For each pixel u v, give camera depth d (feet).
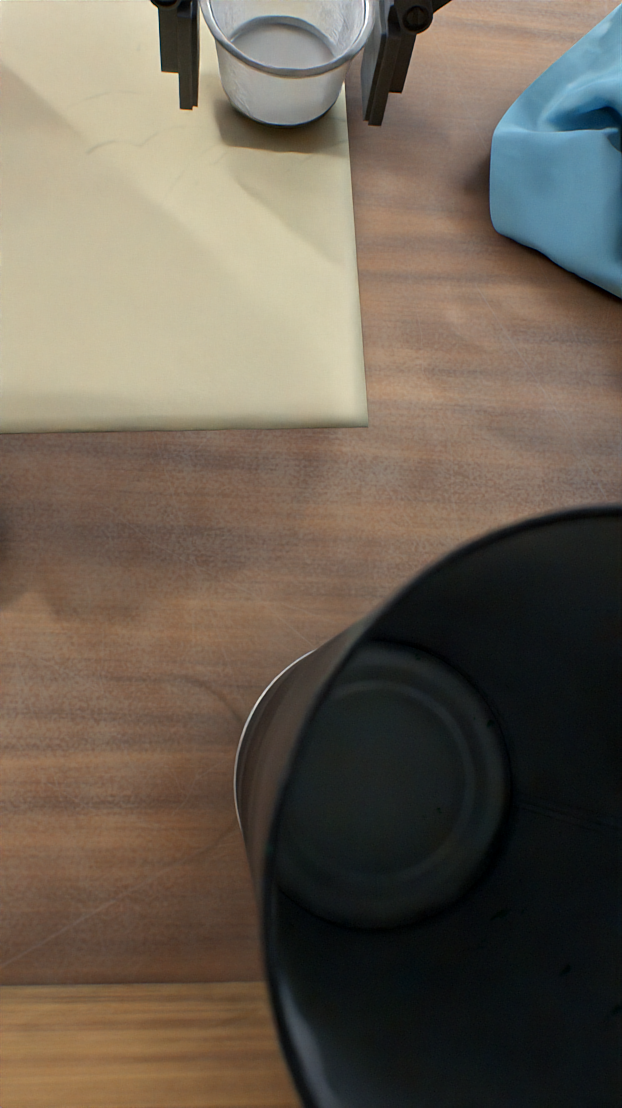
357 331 1.097
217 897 0.947
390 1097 0.480
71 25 1.138
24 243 1.071
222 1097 0.650
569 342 1.128
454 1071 0.568
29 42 1.127
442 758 0.993
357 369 1.087
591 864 0.760
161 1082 0.675
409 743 0.993
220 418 1.054
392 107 1.168
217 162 1.122
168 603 1.004
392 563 1.043
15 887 0.927
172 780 0.966
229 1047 0.748
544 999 0.663
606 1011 0.602
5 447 1.019
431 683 1.009
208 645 1.000
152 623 0.998
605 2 1.241
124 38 1.143
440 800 0.984
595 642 0.643
